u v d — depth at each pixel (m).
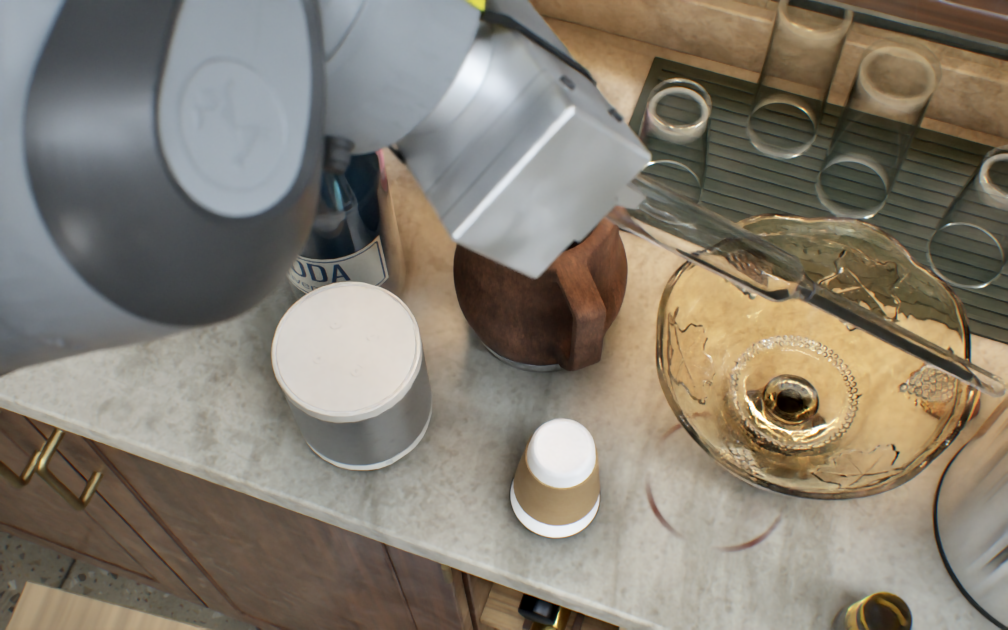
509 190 0.429
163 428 0.989
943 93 1.065
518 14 0.472
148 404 0.999
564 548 0.936
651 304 1.026
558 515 0.893
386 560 1.108
